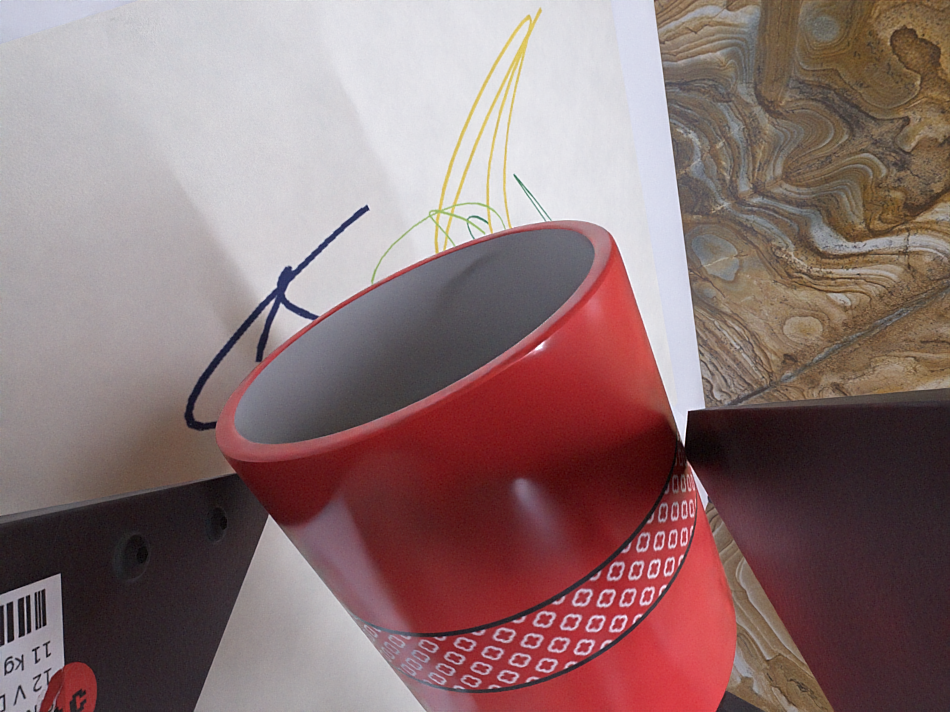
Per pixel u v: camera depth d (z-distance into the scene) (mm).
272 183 197
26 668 51
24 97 140
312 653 237
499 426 67
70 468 157
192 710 75
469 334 142
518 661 83
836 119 433
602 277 76
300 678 233
